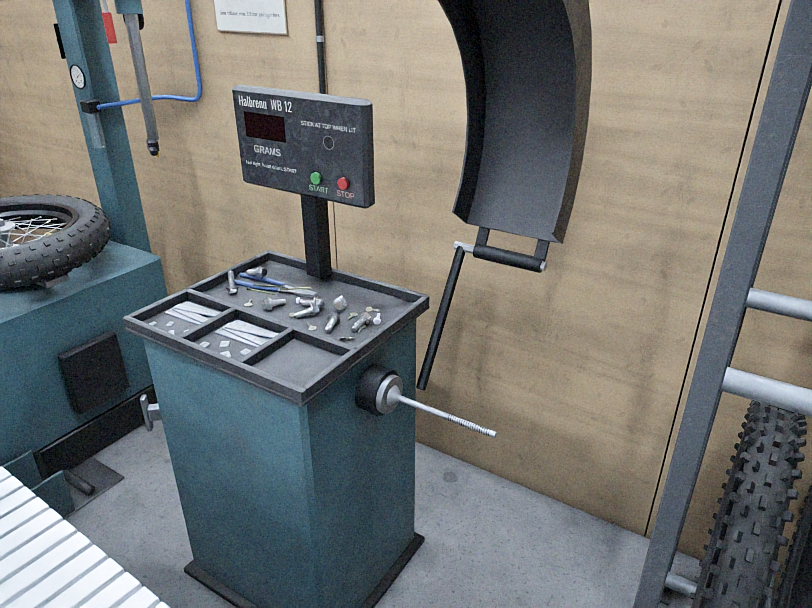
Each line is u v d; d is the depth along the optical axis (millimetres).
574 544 1912
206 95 2209
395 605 1724
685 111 1405
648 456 1814
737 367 1571
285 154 1478
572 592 1762
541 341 1857
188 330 1367
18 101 2890
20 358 1937
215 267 2578
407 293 1544
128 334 2255
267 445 1339
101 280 2114
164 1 2139
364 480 1518
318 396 1254
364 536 1597
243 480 1455
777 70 716
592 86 1492
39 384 2012
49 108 2775
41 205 2214
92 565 935
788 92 718
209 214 2462
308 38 1879
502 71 1438
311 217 1549
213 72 2147
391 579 1777
